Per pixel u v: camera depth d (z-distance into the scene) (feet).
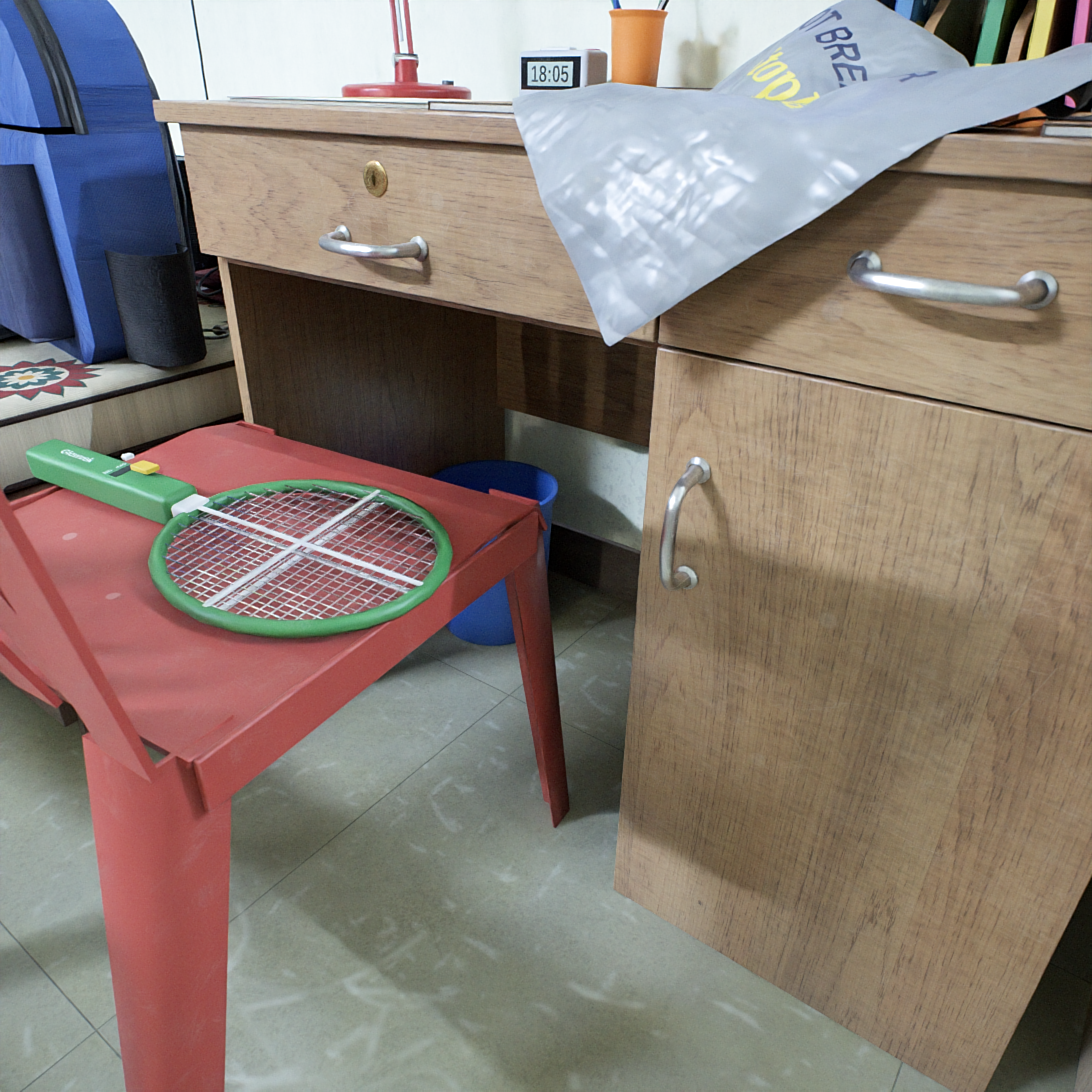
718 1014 2.582
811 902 2.427
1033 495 1.649
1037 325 1.533
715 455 2.042
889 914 2.273
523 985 2.653
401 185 2.300
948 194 1.536
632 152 1.746
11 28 2.803
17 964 2.678
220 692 1.750
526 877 3.018
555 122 1.864
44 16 2.886
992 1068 2.267
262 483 2.453
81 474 2.462
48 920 2.821
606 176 1.782
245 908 2.880
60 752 3.528
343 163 2.396
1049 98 1.453
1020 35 2.193
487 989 2.639
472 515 2.417
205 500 2.362
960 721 1.929
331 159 2.418
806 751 2.226
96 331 3.231
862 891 2.298
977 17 2.609
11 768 3.440
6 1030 2.491
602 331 1.869
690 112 1.702
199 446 2.843
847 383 1.800
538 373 4.298
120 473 2.434
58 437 3.065
